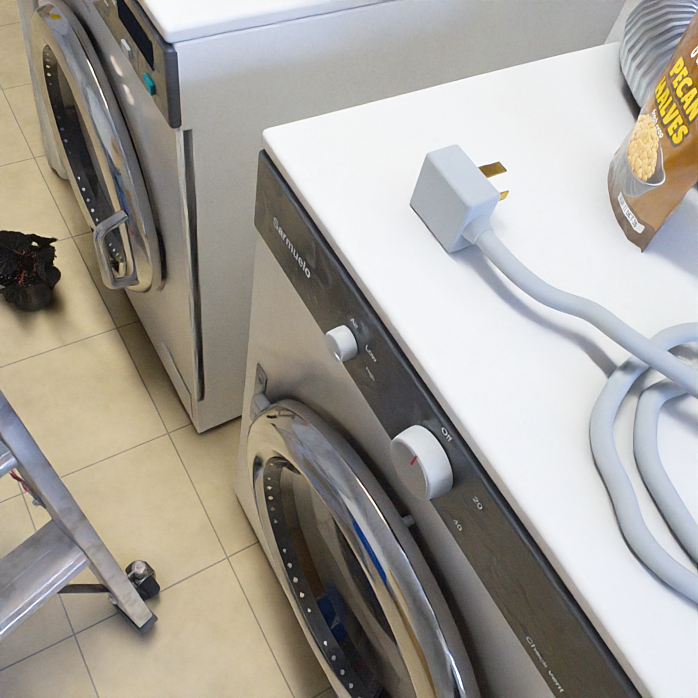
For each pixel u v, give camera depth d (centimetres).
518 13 94.6
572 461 50.1
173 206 94.7
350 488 68.6
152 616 124.9
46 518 137.9
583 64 77.8
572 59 78.0
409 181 63.3
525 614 52.7
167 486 145.1
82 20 105.9
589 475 49.7
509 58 101.4
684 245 64.4
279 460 89.5
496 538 52.4
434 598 64.3
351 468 69.8
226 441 152.5
